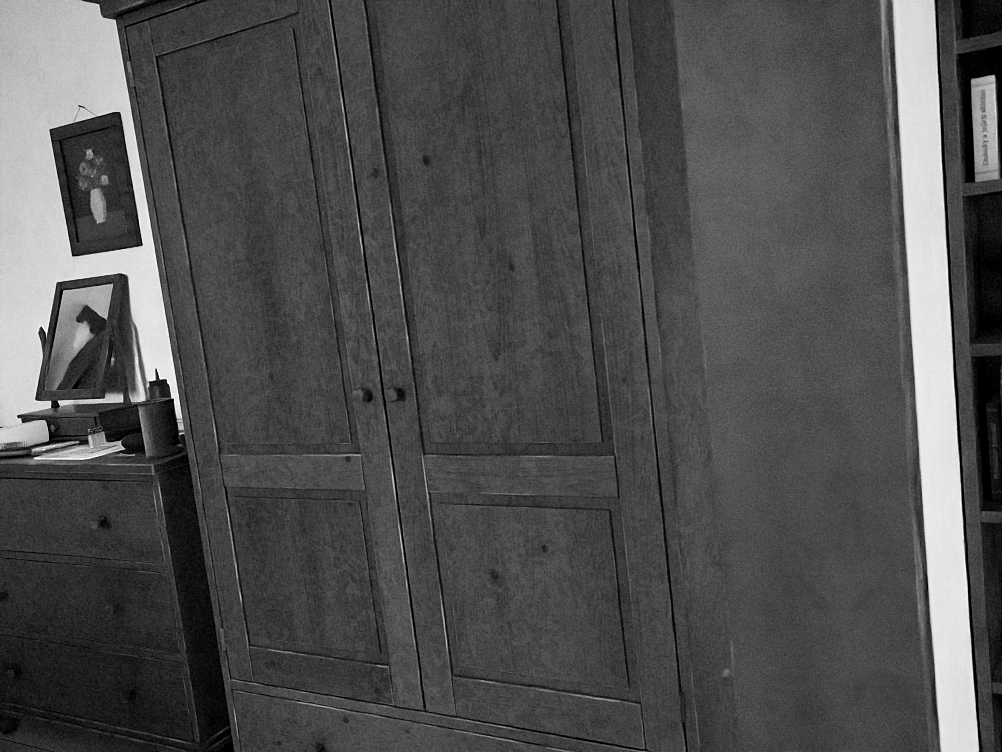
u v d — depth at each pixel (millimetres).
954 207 1542
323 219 1859
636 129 1502
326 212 1853
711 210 1141
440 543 1847
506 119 1616
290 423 1988
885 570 1109
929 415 1324
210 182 1988
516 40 1583
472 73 1635
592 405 1624
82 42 2912
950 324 1575
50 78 3013
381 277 1803
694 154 1140
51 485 2575
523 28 1573
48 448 2652
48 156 3082
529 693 1790
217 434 2110
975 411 1601
